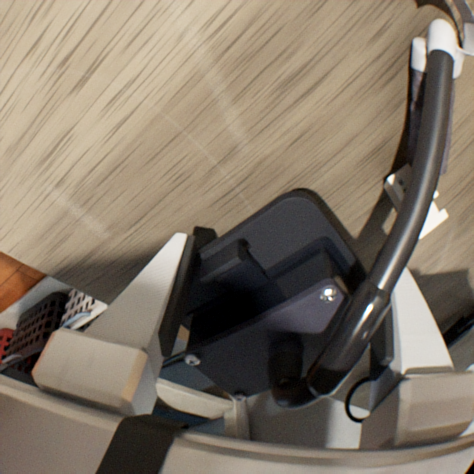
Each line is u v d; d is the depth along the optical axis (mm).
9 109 84
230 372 84
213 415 917
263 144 80
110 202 97
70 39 72
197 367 87
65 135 86
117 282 117
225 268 79
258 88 72
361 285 52
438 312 114
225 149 82
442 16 50
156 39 70
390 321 53
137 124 82
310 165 81
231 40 67
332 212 89
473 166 69
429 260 95
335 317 65
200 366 87
